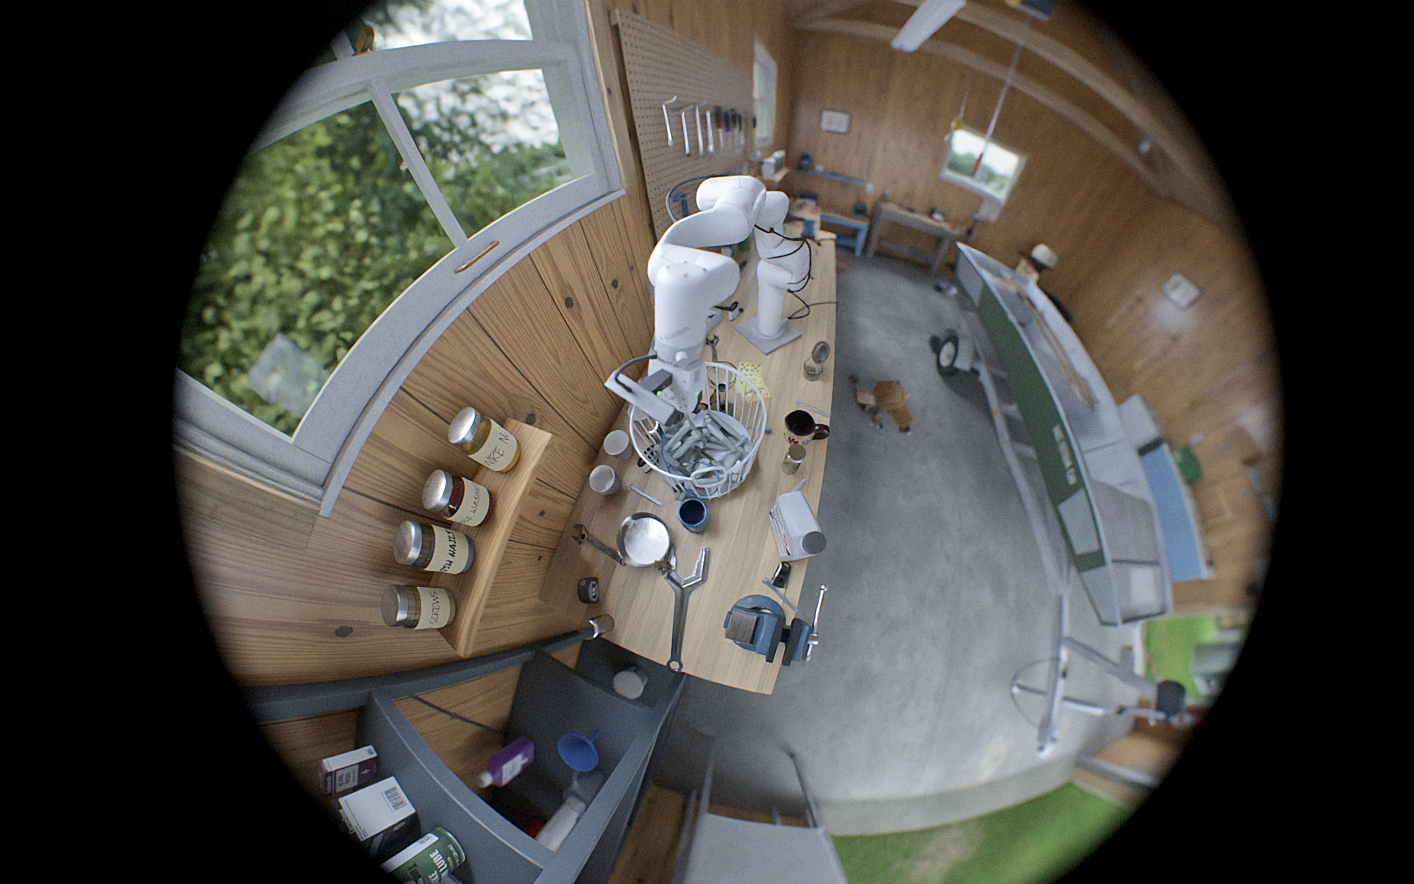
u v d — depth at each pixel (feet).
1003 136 3.748
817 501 2.324
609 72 0.824
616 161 1.449
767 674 1.614
